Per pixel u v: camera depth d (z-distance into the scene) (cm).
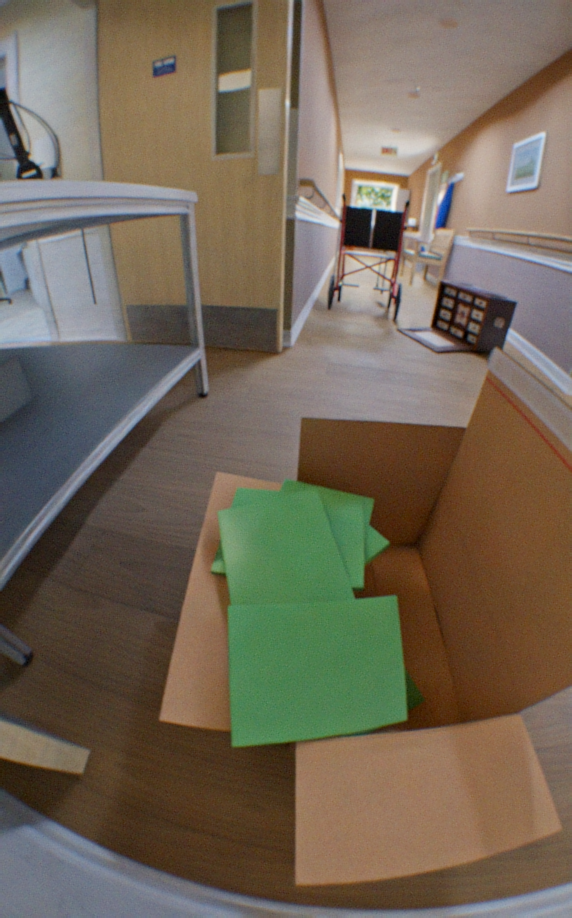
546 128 142.5
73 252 165.9
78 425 77.1
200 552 51.2
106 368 105.2
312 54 110.3
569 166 131.9
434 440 59.8
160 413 126.1
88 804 35.1
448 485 64.4
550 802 22.4
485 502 50.6
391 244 220.7
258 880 29.3
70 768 35.4
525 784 25.3
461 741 31.9
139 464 101.7
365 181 732.2
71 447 69.9
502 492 45.9
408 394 145.3
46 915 11.2
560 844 26.8
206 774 42.0
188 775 41.6
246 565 47.3
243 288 157.1
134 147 117.7
